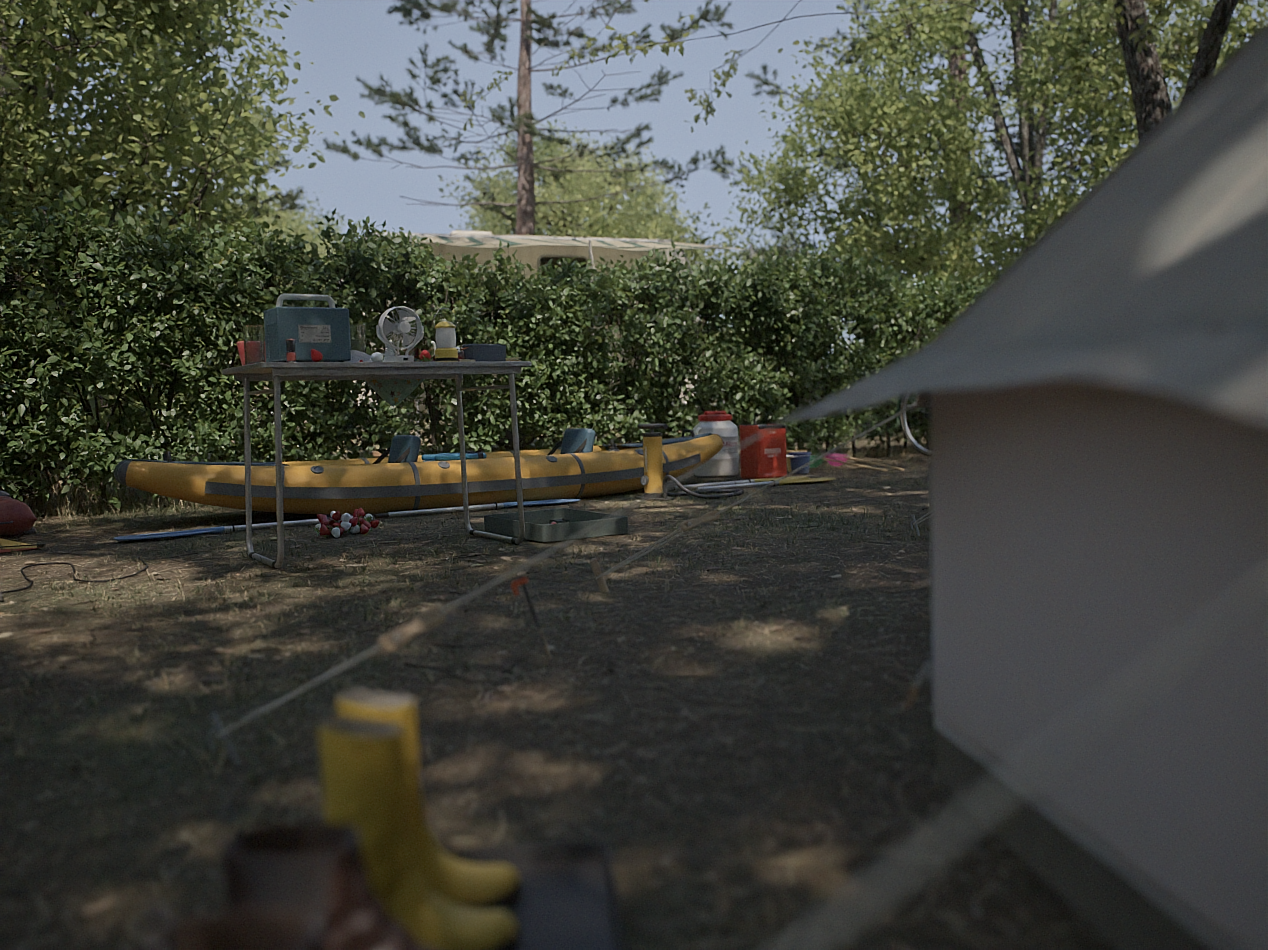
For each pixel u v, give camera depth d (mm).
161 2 8870
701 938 1068
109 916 1139
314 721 1836
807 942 331
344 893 845
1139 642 946
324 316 3661
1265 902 788
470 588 3174
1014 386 1177
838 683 2005
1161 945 946
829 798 1430
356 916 853
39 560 4084
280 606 2901
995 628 1249
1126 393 952
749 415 8252
